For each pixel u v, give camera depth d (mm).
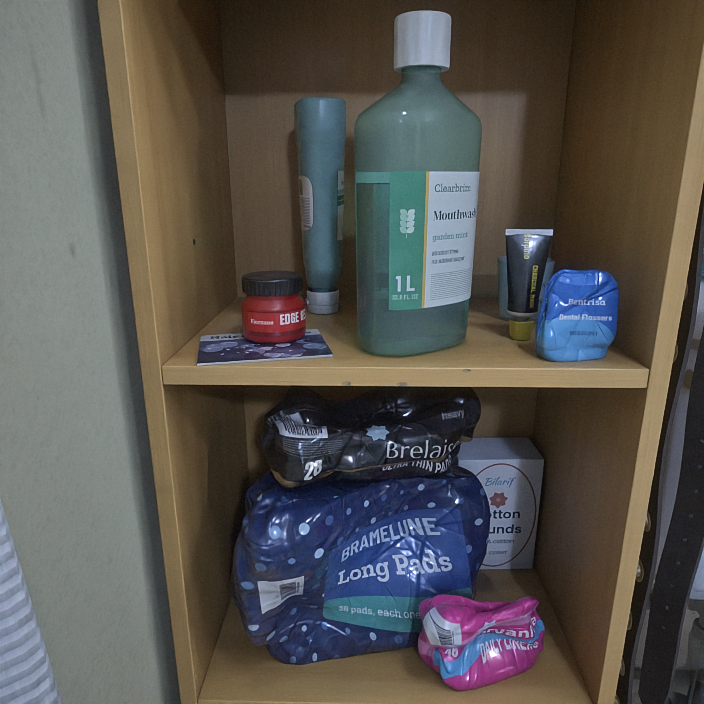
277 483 556
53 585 365
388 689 564
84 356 402
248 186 670
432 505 607
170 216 471
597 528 541
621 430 491
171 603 518
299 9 614
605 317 455
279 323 493
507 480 697
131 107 395
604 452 526
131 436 483
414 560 604
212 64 593
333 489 551
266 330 494
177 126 487
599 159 542
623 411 488
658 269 430
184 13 504
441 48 424
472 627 540
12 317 321
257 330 496
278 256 694
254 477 785
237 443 716
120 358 461
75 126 388
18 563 238
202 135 560
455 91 634
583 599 576
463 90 634
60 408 372
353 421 592
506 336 532
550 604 675
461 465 689
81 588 400
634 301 468
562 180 646
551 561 677
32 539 341
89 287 409
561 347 456
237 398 715
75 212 389
